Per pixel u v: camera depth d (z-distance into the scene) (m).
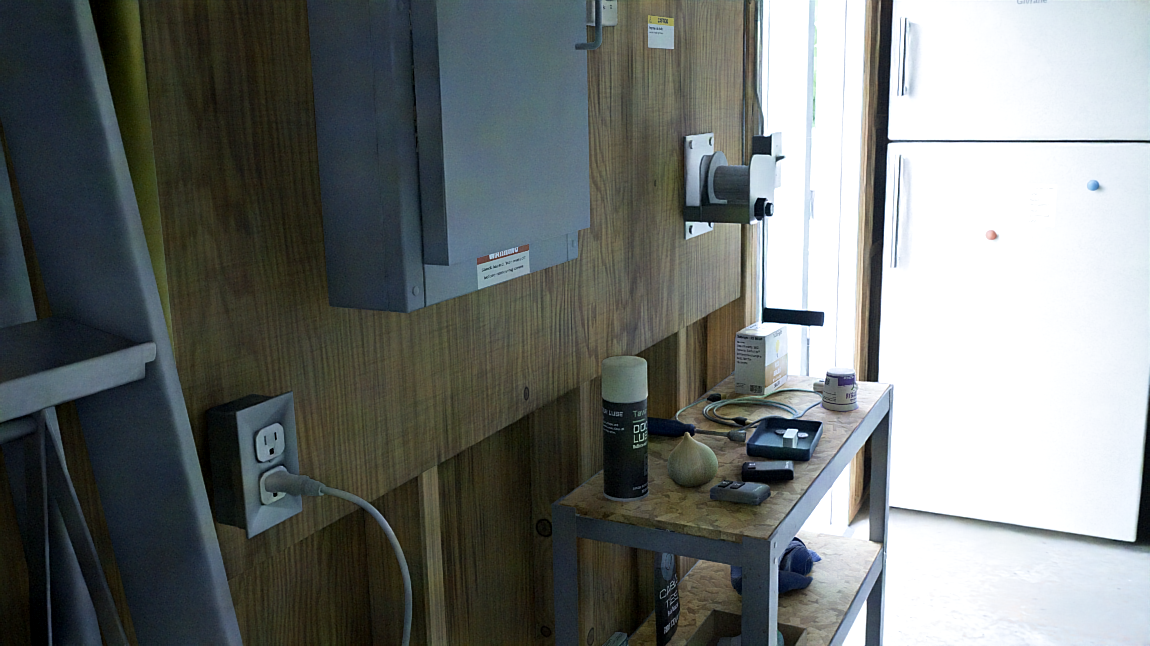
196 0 0.884
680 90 1.841
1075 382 3.150
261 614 1.159
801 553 1.993
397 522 1.281
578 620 1.691
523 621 1.698
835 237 3.228
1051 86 3.023
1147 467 3.836
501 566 1.621
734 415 1.925
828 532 3.365
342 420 1.095
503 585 1.631
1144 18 2.889
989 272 3.196
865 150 3.226
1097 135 2.996
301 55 1.000
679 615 1.837
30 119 0.632
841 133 3.159
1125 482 3.144
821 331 3.317
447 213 1.010
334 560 1.263
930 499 3.413
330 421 1.078
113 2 0.765
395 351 1.167
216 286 0.928
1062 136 3.036
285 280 1.004
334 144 1.016
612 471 1.533
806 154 3.185
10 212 0.686
